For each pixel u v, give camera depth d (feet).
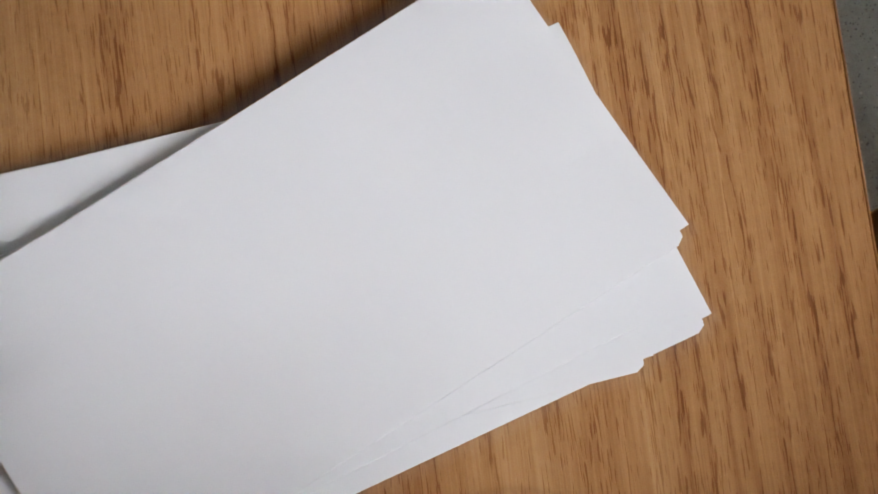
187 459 1.472
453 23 1.533
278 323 1.493
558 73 1.532
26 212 1.521
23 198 1.522
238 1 1.600
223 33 1.595
